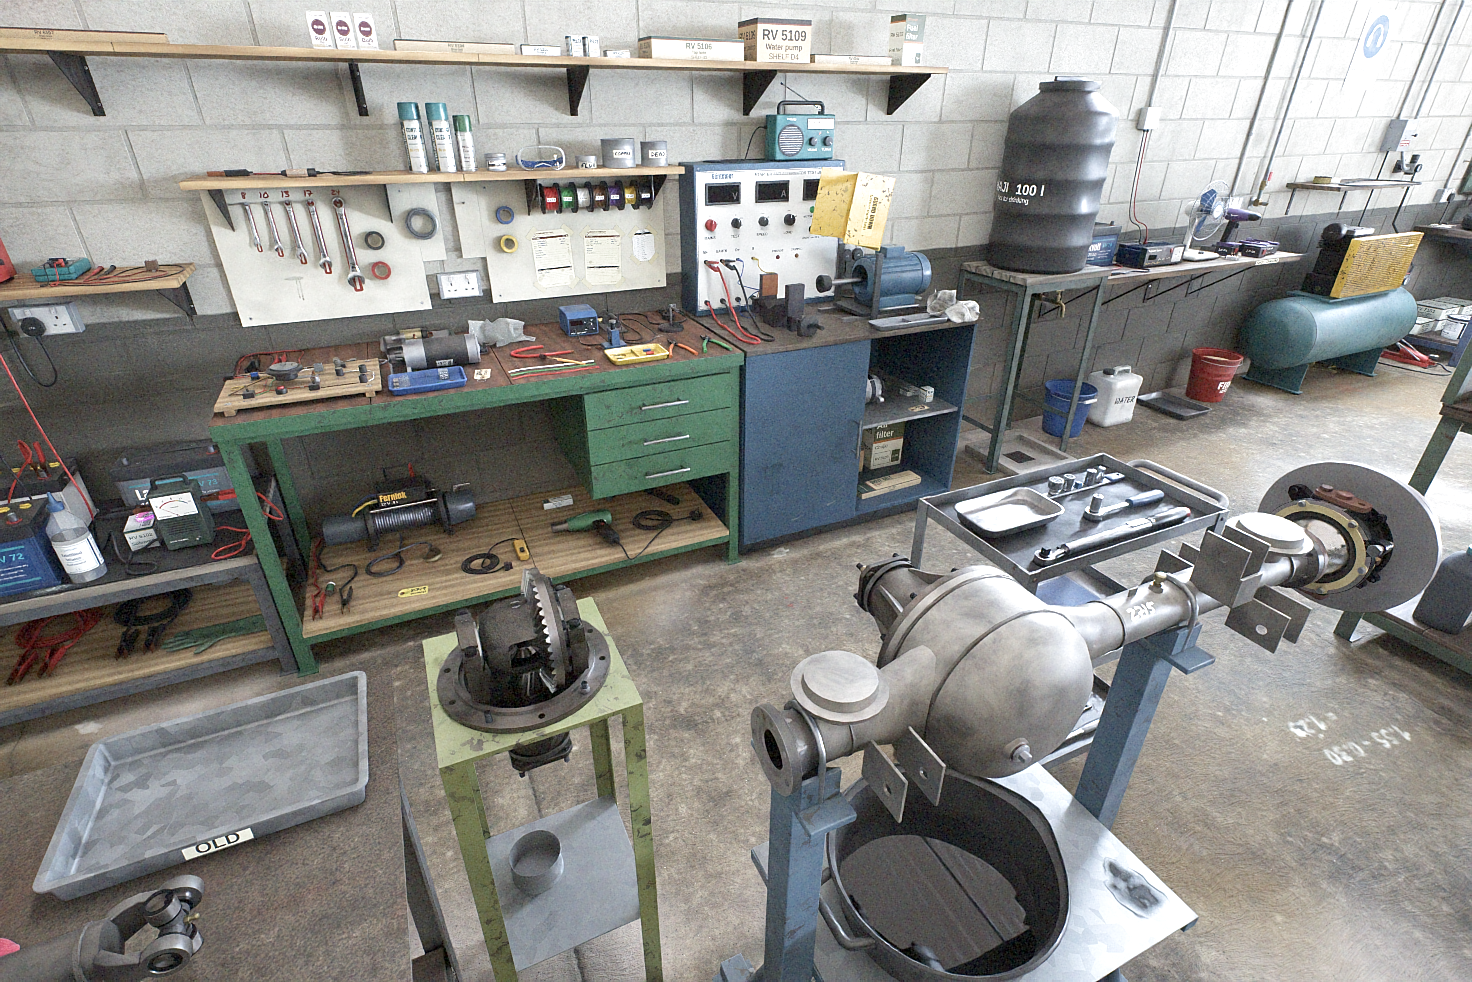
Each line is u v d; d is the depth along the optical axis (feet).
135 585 6.774
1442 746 6.917
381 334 8.610
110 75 6.706
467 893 5.603
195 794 3.112
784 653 8.066
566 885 4.626
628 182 9.004
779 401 8.794
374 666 7.872
